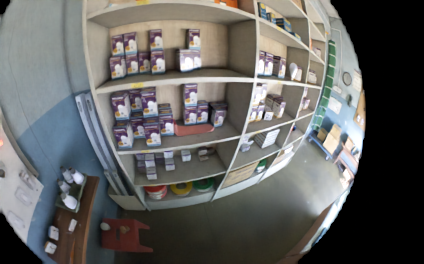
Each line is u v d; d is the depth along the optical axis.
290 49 0.525
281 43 0.542
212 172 0.723
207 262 0.412
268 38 0.531
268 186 0.966
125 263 0.396
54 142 0.387
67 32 0.406
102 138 0.670
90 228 0.394
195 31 0.462
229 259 0.382
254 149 0.838
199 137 0.582
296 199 0.610
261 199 0.856
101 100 0.420
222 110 0.605
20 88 0.187
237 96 0.572
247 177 0.899
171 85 0.640
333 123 0.760
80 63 0.517
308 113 0.652
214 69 0.584
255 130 0.578
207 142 0.547
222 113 0.614
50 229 0.122
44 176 0.262
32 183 0.149
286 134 0.709
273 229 0.472
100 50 0.396
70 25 0.391
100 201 0.647
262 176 0.980
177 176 0.725
